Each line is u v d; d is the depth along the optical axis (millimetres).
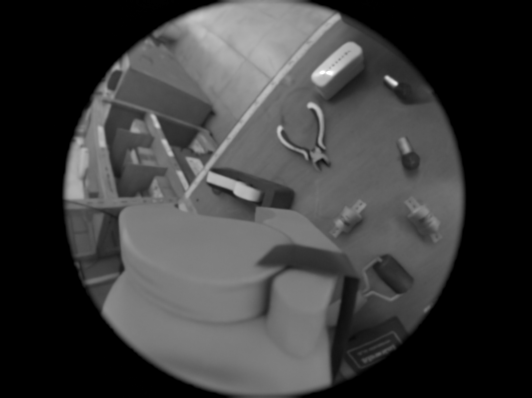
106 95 948
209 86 1566
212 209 423
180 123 1300
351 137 262
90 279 624
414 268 220
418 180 218
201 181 442
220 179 329
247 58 1334
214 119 1531
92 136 675
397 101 226
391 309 233
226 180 327
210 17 1589
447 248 196
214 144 1431
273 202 266
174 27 1742
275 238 58
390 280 212
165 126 1323
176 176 871
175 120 1227
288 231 66
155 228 54
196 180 451
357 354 241
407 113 220
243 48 1355
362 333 239
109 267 732
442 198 201
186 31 1808
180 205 457
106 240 660
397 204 232
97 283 646
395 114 229
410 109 217
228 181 327
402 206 229
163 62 1333
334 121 275
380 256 244
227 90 1448
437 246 204
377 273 227
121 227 53
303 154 303
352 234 265
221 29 1493
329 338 282
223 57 1474
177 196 867
